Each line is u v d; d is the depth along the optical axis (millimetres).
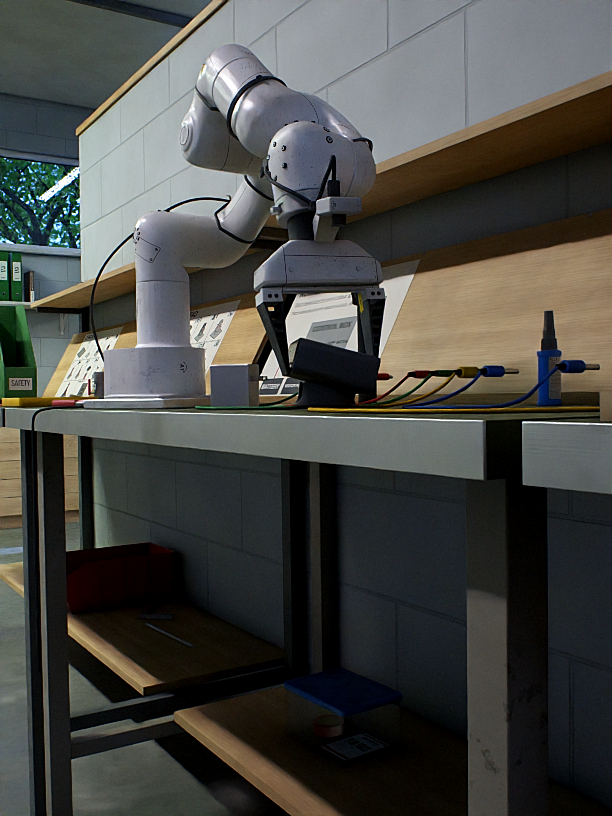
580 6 1271
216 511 2396
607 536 1254
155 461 2782
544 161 1340
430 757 1435
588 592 1286
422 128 1593
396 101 1658
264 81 965
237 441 753
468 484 571
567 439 435
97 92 6231
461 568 1529
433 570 1596
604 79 986
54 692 1534
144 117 2799
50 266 6414
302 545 1980
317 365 852
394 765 1406
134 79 2844
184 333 1232
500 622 548
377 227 1720
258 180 1166
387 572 1719
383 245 1705
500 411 638
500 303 1277
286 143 883
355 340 1570
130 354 1206
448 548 1558
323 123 965
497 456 494
